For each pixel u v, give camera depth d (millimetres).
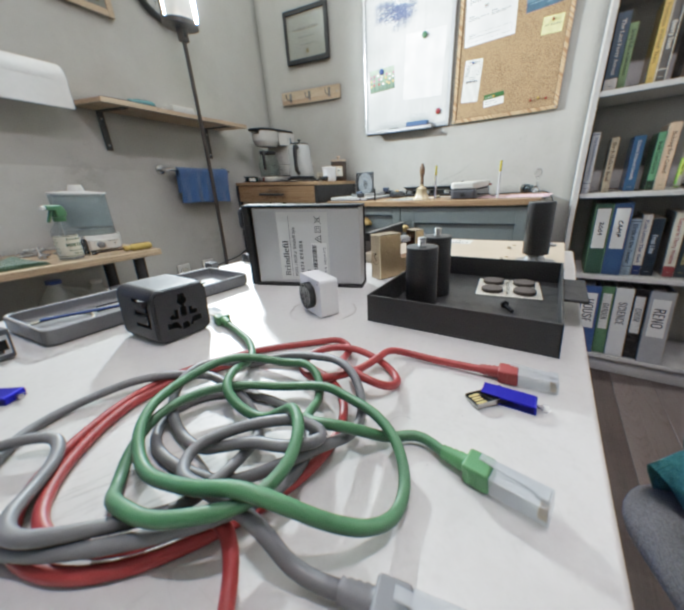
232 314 370
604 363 1521
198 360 277
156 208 1797
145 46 1703
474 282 446
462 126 1800
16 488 174
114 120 1617
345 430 168
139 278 1458
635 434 1177
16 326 334
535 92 1613
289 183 1915
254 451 182
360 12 1908
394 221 1639
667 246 1359
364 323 333
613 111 1501
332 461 173
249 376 250
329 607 119
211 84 1998
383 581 116
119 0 1609
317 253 446
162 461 175
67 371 273
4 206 1360
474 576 126
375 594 113
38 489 161
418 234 500
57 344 320
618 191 1386
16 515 145
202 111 1963
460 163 1850
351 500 153
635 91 1250
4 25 1329
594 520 145
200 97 1948
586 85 1537
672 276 1373
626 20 1238
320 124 2201
